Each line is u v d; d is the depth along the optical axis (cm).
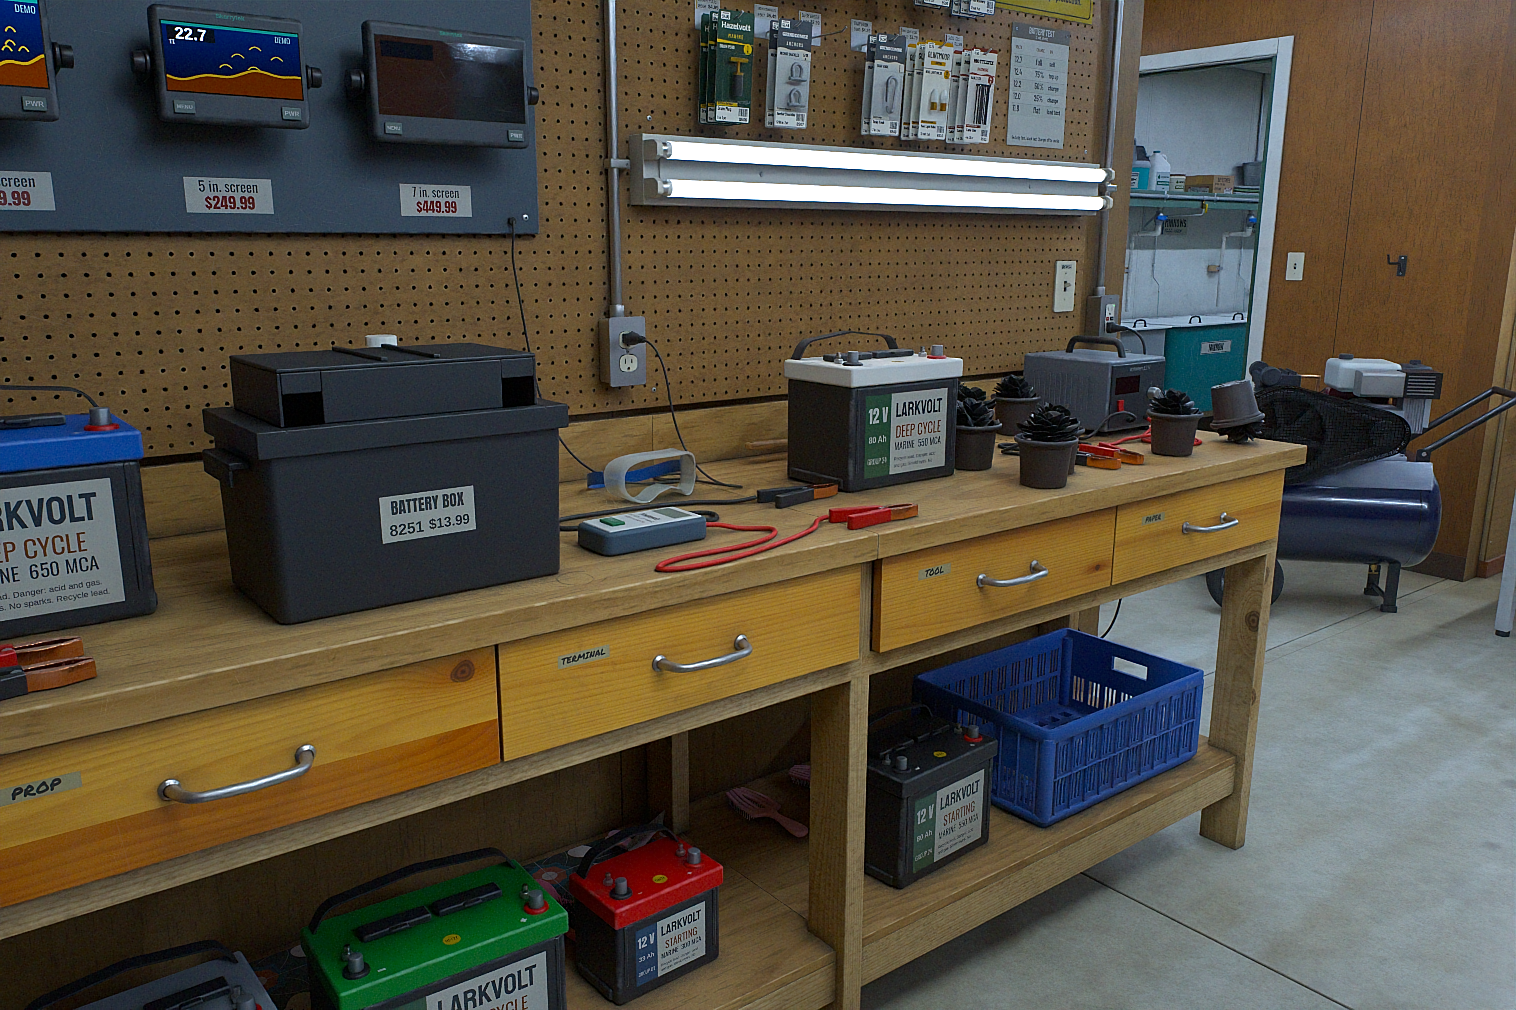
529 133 179.4
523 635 131.1
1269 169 492.7
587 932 171.7
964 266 246.9
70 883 107.6
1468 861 250.4
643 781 222.0
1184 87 752.4
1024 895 210.8
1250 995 205.7
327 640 119.3
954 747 206.1
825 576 160.1
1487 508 456.5
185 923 173.3
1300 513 410.1
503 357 134.2
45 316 148.4
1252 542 230.8
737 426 217.9
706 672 150.1
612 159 188.4
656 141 186.4
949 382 198.4
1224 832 255.9
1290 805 275.0
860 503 182.0
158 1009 133.7
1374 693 343.4
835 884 179.2
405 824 192.7
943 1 220.0
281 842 121.2
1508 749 305.7
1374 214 463.2
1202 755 250.7
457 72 162.5
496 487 135.2
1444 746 307.4
